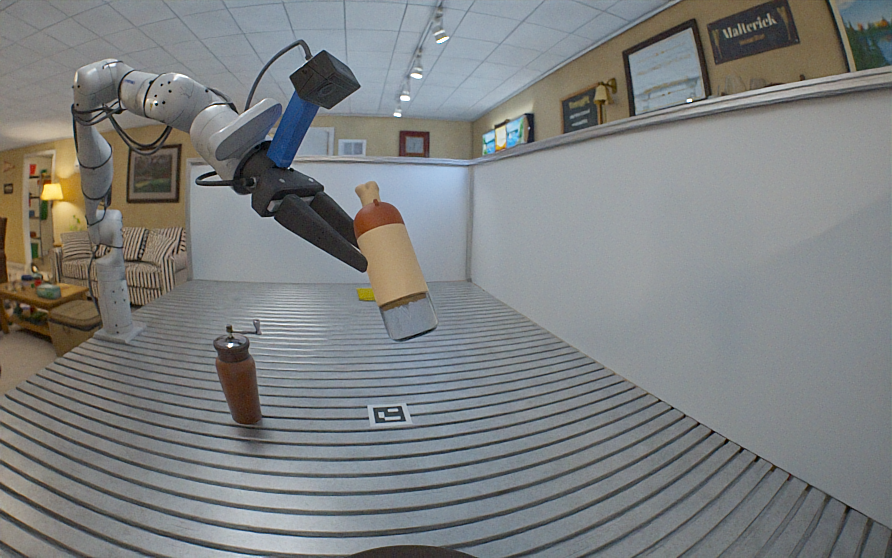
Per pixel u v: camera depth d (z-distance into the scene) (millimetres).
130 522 165
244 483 308
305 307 1119
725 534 149
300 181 359
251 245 1388
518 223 1147
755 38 723
